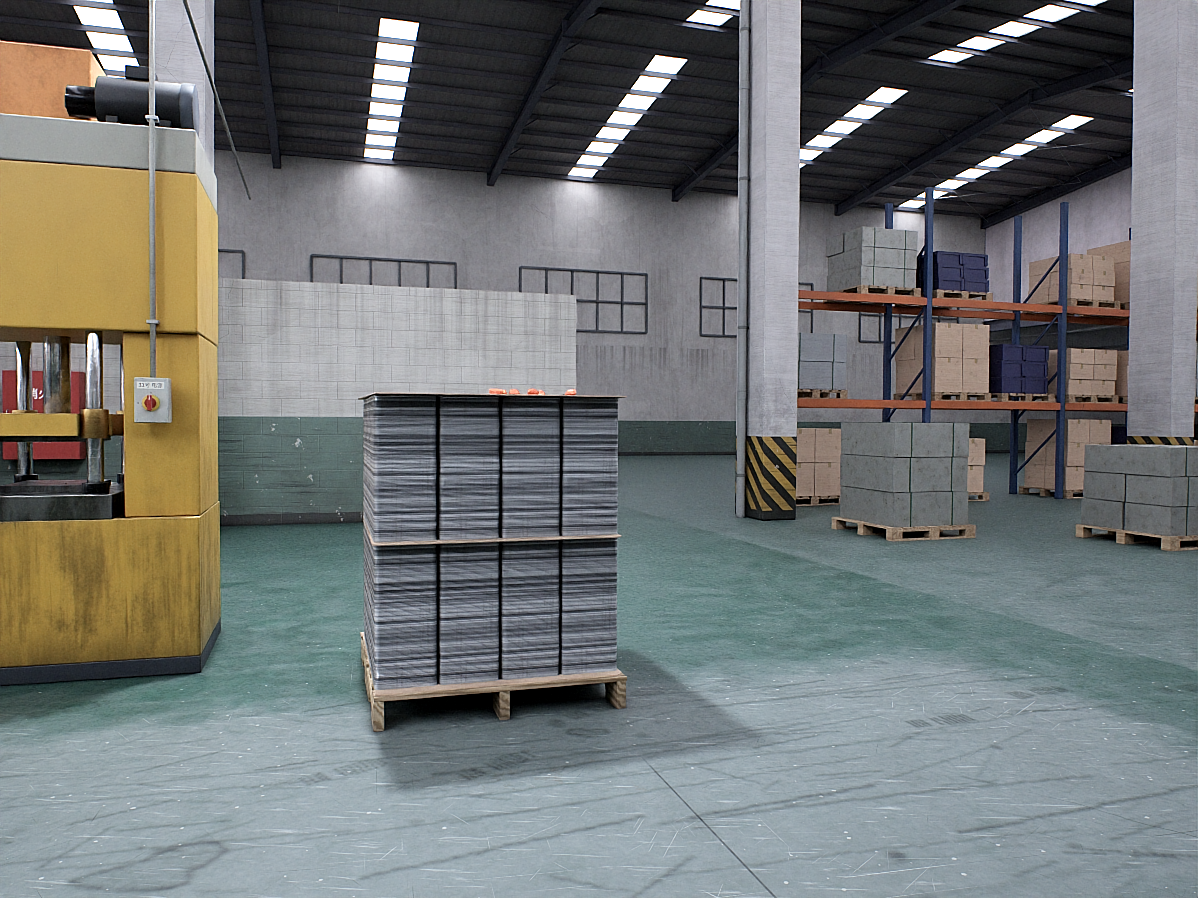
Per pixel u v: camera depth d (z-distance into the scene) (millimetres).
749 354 10795
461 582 3470
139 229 3923
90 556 3907
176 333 4035
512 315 10562
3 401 8801
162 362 4015
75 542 3887
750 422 10778
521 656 3551
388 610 3388
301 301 9845
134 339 3977
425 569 3425
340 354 9988
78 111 3954
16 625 3827
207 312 4357
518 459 3520
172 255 3967
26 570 3833
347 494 10060
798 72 10460
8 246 3772
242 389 9691
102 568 3923
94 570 3913
